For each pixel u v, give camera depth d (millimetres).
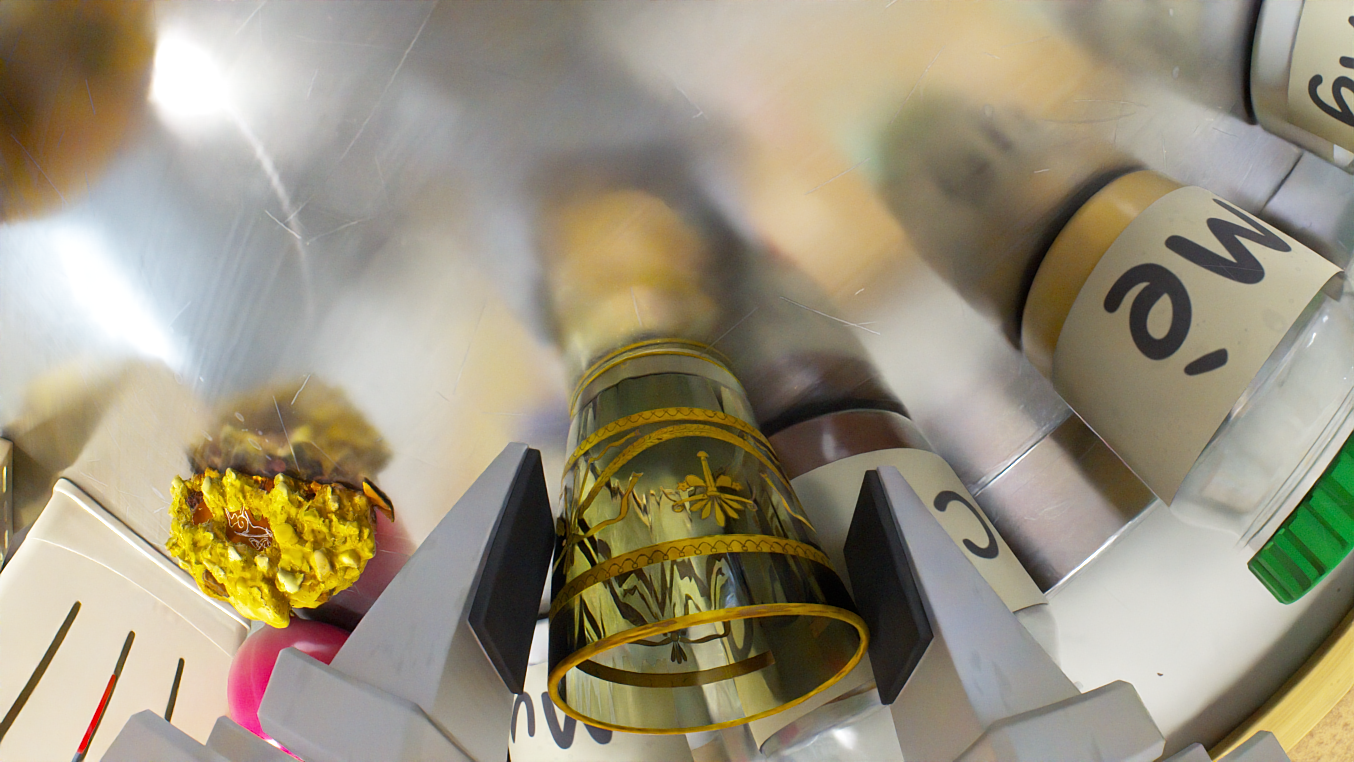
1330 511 64
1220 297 95
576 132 79
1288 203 188
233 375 62
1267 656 104
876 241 113
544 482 74
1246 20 134
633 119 82
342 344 74
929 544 69
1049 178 126
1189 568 142
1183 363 96
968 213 121
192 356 54
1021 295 143
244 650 53
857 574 81
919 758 51
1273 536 75
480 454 97
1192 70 132
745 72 86
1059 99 116
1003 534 175
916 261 121
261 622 83
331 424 78
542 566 69
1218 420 86
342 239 67
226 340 59
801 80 90
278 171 57
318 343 71
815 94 93
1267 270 92
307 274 66
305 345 70
